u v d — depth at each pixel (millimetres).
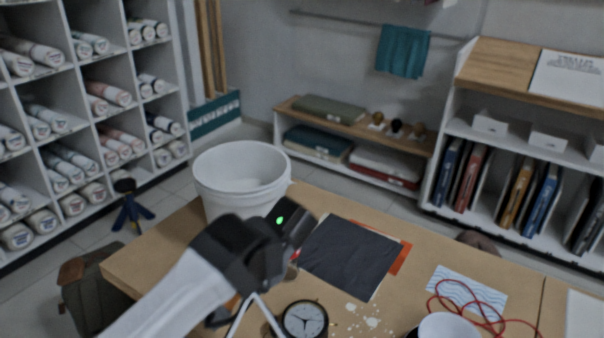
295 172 2714
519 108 2120
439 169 2330
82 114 1968
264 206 900
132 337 392
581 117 1975
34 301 1760
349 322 806
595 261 1936
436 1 2015
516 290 886
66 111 2052
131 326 399
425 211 2347
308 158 2747
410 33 2146
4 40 1855
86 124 1956
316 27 2558
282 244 467
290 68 2834
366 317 817
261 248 454
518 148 1855
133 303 1535
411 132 2433
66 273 1382
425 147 2277
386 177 2497
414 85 2379
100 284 1418
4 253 1843
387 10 2265
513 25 1958
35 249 1961
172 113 2545
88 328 1451
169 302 413
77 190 2159
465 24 2078
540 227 2125
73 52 1774
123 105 2108
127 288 882
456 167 2287
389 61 2285
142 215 2208
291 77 2866
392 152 2611
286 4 2619
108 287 1446
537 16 1884
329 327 795
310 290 871
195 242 459
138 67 2519
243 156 1049
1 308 1728
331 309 831
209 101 2989
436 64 2254
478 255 977
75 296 1374
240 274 444
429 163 2255
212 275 426
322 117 2556
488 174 2387
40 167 1809
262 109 3166
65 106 2033
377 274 912
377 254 966
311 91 2825
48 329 1644
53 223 1967
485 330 797
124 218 2146
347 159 2750
